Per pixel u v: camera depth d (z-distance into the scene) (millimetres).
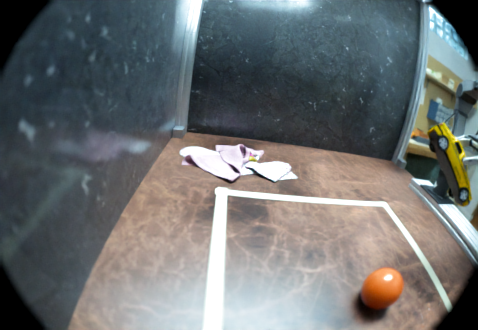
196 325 250
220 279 333
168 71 624
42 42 128
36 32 112
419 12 614
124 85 360
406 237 462
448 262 361
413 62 752
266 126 911
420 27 651
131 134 443
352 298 307
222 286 321
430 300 269
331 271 367
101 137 315
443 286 294
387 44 727
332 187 659
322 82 826
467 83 416
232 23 719
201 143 826
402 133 908
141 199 487
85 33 195
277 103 868
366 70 793
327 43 749
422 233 477
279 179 659
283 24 720
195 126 906
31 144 156
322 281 345
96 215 318
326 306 295
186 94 807
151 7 358
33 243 156
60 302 182
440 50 1593
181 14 583
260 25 723
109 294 260
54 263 191
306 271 365
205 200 523
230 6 684
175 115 840
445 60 1647
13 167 130
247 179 637
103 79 281
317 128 916
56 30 140
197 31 717
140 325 229
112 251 338
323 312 284
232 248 401
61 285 195
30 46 113
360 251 417
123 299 260
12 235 123
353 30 714
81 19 173
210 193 552
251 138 934
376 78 806
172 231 416
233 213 495
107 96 308
